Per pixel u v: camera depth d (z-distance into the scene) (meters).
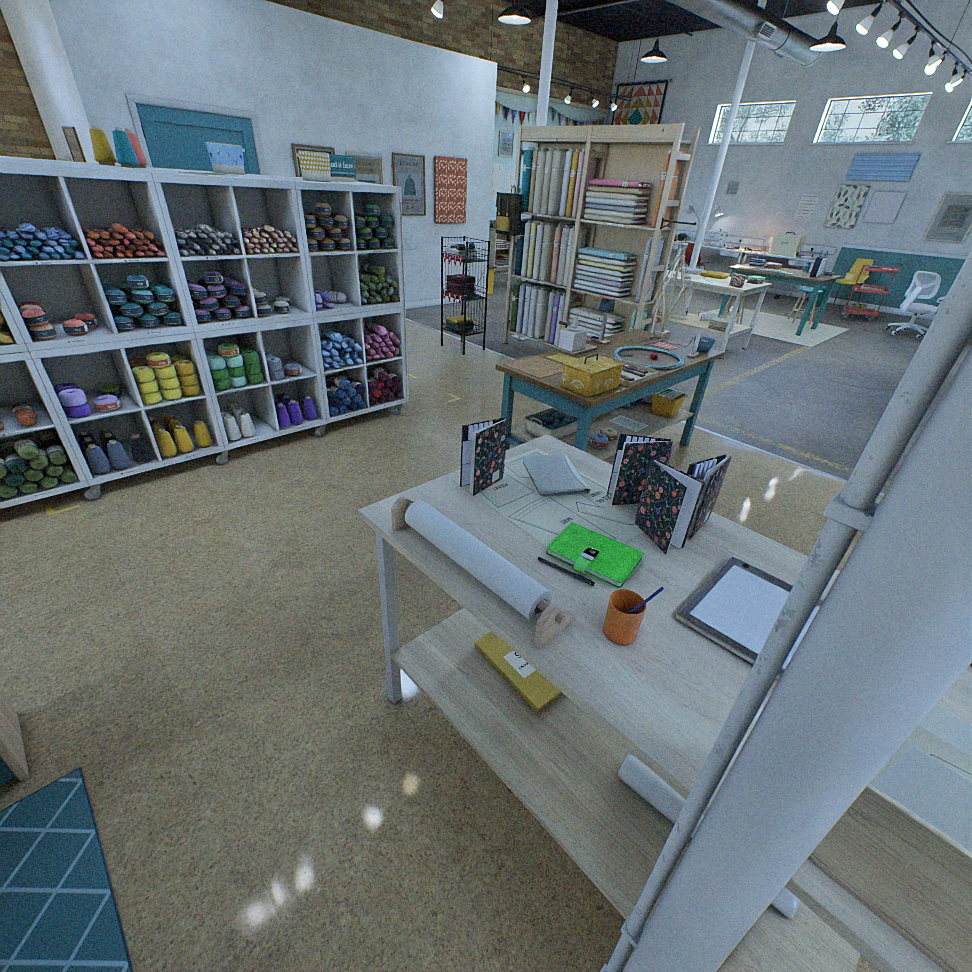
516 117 9.935
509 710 1.624
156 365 2.875
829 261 9.493
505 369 3.083
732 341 6.910
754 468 3.775
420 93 6.286
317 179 3.195
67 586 2.368
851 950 1.179
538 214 5.244
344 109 5.779
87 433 2.999
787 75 9.100
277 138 5.451
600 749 1.533
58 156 5.841
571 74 10.415
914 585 0.408
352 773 1.714
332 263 3.631
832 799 0.540
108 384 2.980
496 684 1.704
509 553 1.341
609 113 11.521
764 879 0.643
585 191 4.816
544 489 1.584
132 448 3.007
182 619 2.236
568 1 8.640
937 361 0.386
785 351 6.613
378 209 3.384
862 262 9.006
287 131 5.488
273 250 3.033
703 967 0.802
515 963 1.338
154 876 1.454
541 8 9.081
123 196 2.773
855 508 0.456
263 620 2.255
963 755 0.607
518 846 1.560
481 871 1.501
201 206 3.021
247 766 1.717
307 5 6.984
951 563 0.386
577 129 4.652
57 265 2.711
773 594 1.235
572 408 2.872
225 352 3.097
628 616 1.048
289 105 5.407
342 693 1.967
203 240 2.787
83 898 1.405
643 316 4.932
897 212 8.622
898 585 0.417
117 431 3.208
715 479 1.382
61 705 1.872
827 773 0.523
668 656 1.080
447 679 1.709
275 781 1.681
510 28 9.107
